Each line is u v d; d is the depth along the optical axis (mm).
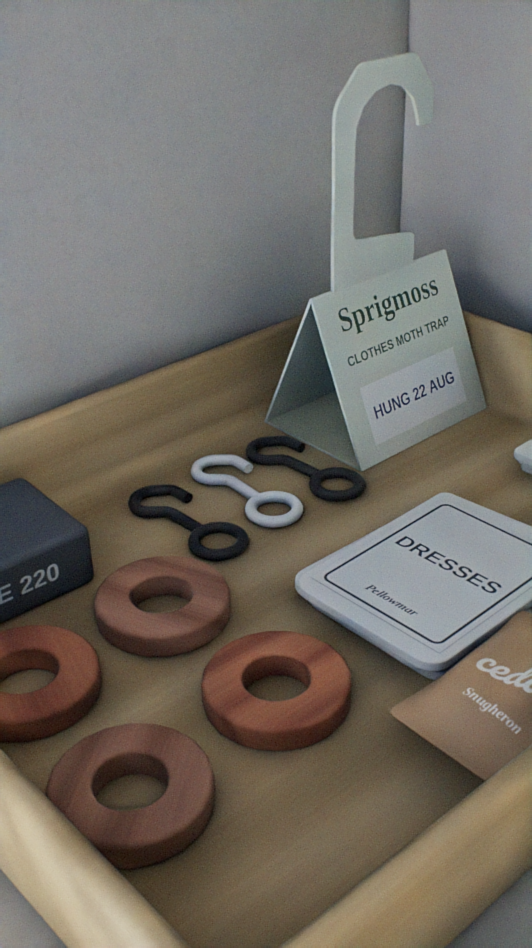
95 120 439
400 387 493
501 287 551
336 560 403
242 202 506
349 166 448
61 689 350
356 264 473
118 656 379
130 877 300
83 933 268
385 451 487
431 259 505
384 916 250
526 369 506
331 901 292
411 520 424
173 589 404
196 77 464
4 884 306
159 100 456
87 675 356
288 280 545
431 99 466
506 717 324
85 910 260
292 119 508
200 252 501
